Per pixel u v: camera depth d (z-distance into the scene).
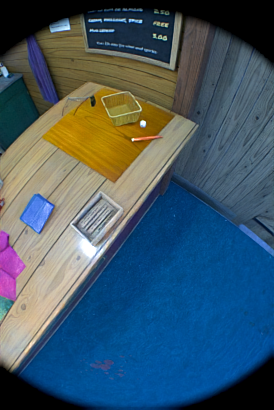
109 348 1.227
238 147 0.916
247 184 1.095
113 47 0.615
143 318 1.327
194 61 0.491
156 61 0.591
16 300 0.518
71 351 1.200
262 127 0.686
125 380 1.097
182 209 1.637
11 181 0.681
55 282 0.549
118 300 1.382
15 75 1.196
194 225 1.587
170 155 0.707
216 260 1.477
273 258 1.448
